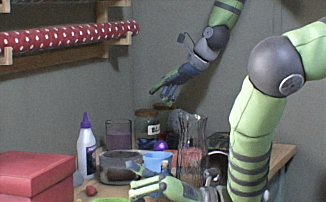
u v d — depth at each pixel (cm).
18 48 155.5
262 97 114.7
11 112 170.7
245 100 117.2
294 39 112.2
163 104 218.7
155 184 132.3
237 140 122.6
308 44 111.6
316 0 205.7
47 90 185.1
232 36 217.9
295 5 208.4
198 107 226.3
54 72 187.8
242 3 189.3
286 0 209.3
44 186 134.2
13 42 153.2
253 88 115.0
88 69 205.1
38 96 181.3
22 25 172.8
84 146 173.8
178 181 134.5
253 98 115.7
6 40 151.0
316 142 212.2
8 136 170.1
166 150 183.8
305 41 111.9
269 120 117.3
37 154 148.2
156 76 230.7
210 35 188.8
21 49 157.0
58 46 172.7
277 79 110.9
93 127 210.0
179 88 228.0
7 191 131.2
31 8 176.0
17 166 138.2
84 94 203.7
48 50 184.5
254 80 113.9
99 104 212.7
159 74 230.1
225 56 219.8
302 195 216.6
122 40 204.8
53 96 188.1
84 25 185.1
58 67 189.6
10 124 170.6
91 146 175.1
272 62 110.5
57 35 170.0
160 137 219.6
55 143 190.4
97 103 211.4
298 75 110.9
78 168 175.5
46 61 181.4
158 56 229.3
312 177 214.4
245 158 124.6
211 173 144.2
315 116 211.1
